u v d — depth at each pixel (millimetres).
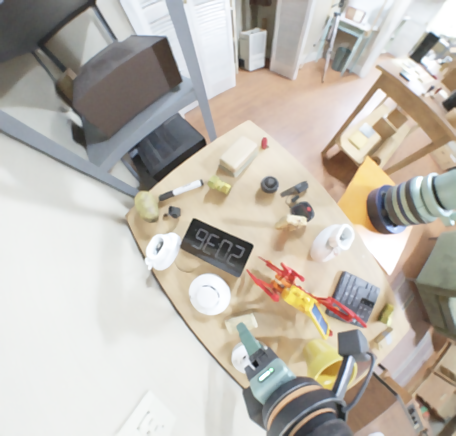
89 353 107
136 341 178
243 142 307
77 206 232
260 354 118
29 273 95
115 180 386
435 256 623
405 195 214
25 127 115
